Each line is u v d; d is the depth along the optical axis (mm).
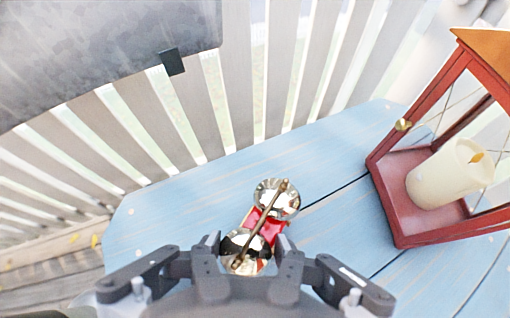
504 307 172
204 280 70
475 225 127
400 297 211
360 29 567
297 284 72
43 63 162
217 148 827
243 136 831
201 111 617
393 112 390
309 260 118
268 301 63
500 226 104
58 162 503
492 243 230
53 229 818
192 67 475
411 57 471
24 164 485
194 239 264
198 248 115
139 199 294
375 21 580
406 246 222
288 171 320
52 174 526
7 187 457
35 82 172
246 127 787
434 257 234
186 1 189
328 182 309
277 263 140
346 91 891
